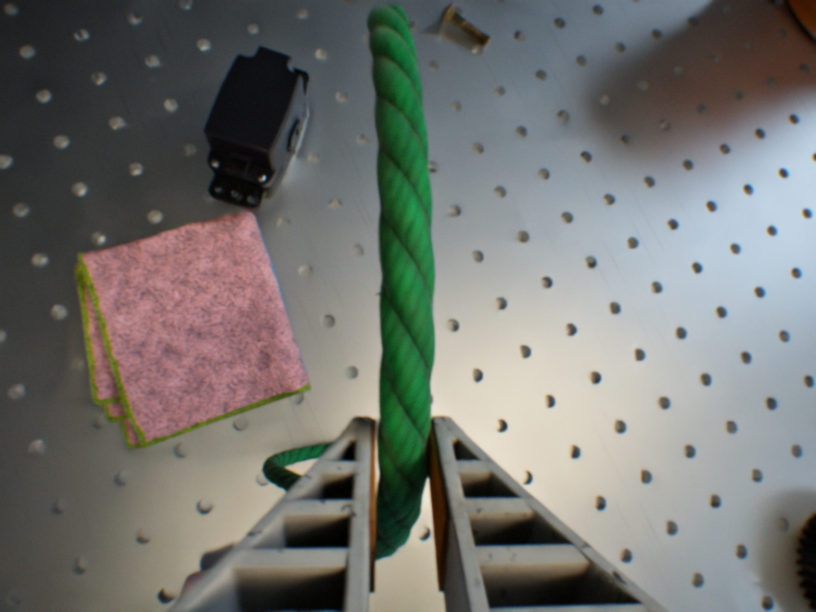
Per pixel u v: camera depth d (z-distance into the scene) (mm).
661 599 451
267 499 429
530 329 485
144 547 410
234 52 503
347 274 474
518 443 463
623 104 546
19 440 414
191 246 433
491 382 471
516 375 475
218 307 430
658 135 544
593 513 459
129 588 403
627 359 491
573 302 496
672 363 496
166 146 477
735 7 592
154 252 429
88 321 419
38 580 397
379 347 465
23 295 436
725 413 492
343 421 448
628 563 454
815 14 573
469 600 70
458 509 87
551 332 487
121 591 402
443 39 535
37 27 484
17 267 440
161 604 404
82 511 410
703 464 480
